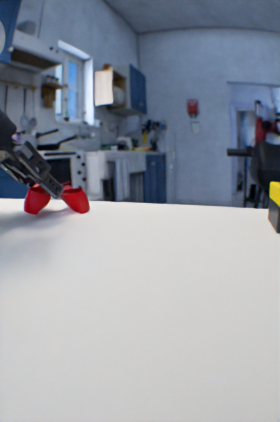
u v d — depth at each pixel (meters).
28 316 0.125
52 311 0.133
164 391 0.076
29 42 1.243
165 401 0.070
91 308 0.138
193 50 3.518
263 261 0.186
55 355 0.096
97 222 0.333
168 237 0.263
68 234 0.283
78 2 1.995
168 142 3.496
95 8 2.351
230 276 0.168
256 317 0.115
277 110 4.289
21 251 0.228
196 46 3.477
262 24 2.706
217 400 0.066
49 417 0.059
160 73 3.841
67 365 0.090
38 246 0.243
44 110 1.903
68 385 0.078
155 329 0.117
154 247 0.236
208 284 0.160
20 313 0.127
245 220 0.315
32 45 1.278
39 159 0.321
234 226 0.291
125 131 3.574
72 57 2.344
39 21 1.561
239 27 3.050
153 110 4.053
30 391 0.071
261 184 0.902
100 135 2.880
